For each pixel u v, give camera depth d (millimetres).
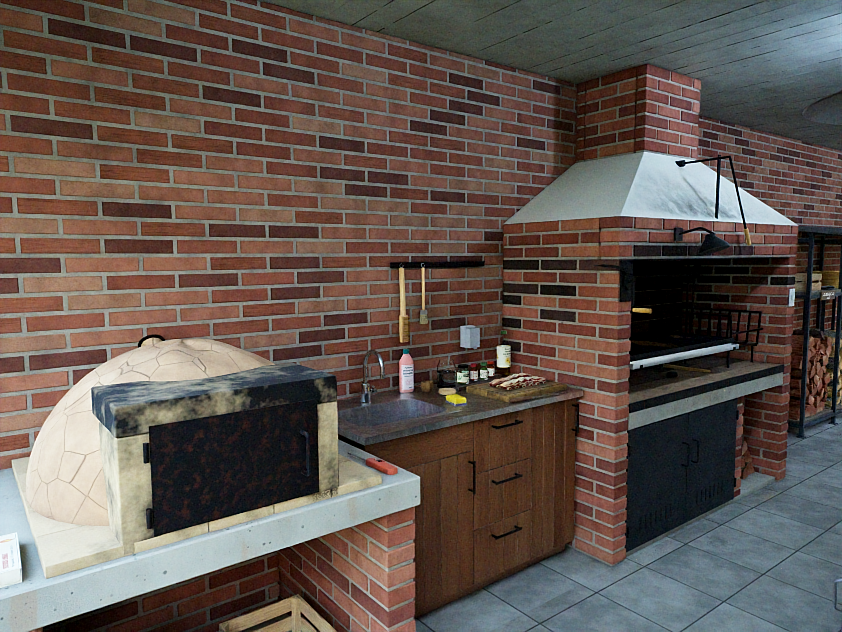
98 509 1626
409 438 2525
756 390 3981
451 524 2705
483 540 2836
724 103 4454
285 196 2741
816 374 5607
